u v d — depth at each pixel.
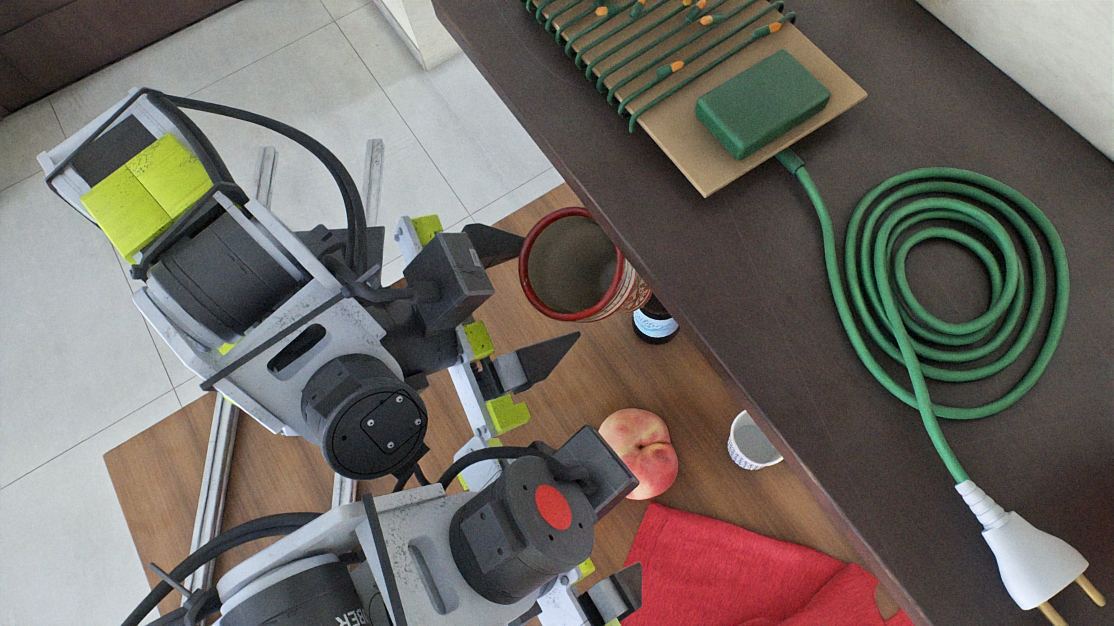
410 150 1.864
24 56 1.908
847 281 0.339
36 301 1.759
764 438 0.754
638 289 0.515
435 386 0.809
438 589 0.311
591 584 0.714
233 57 2.036
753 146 0.347
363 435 0.349
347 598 0.290
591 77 0.388
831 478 0.307
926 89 0.383
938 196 0.357
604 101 0.395
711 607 0.696
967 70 0.386
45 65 1.956
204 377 0.333
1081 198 0.351
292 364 0.376
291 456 0.789
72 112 1.995
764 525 0.725
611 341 0.816
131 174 0.409
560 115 0.394
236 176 1.869
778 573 0.704
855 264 0.341
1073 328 0.325
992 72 0.385
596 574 0.718
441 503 0.333
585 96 0.398
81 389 1.657
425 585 0.313
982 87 0.381
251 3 2.117
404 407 0.357
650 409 0.781
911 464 0.307
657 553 0.720
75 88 2.030
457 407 0.798
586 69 0.384
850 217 0.356
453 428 0.788
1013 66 0.378
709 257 0.353
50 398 1.653
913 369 0.310
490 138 1.861
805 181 0.357
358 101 1.941
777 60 0.361
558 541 0.306
